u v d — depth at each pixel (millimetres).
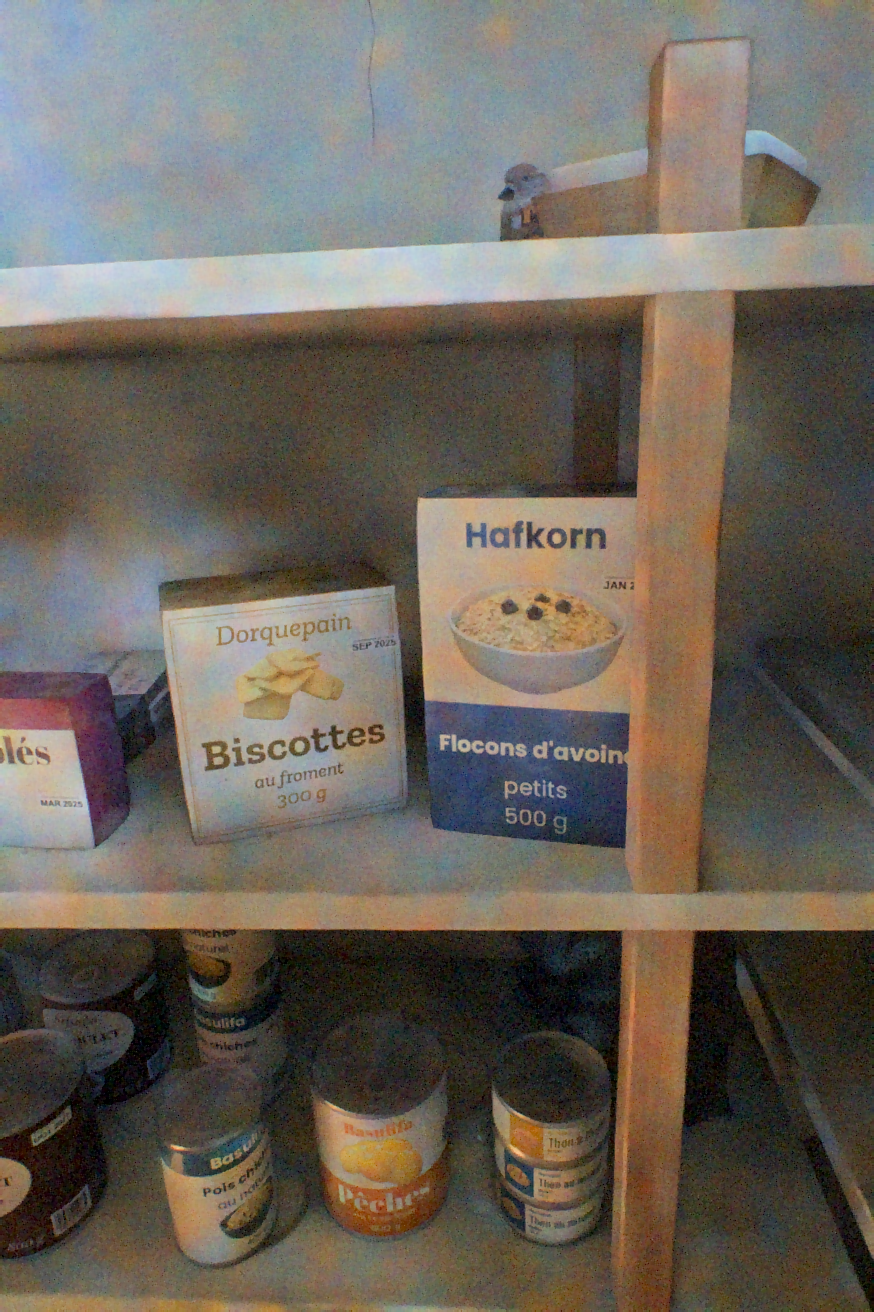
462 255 355
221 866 488
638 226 423
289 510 759
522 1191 582
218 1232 573
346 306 365
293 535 766
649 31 631
